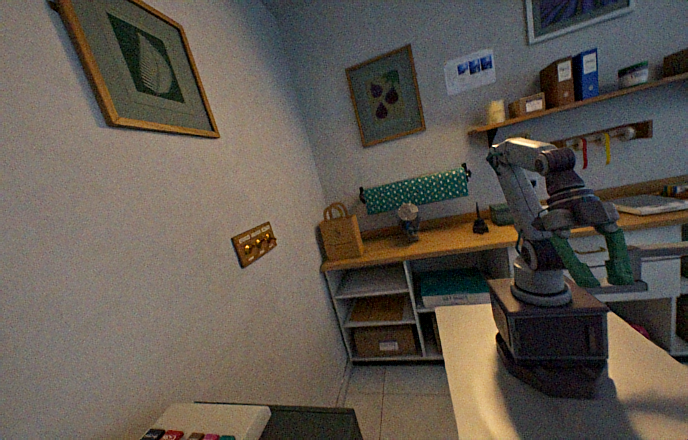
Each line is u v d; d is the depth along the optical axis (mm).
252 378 834
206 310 713
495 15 1385
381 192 1630
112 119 551
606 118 1384
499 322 653
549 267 502
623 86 1227
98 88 536
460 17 1425
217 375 707
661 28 1243
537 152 454
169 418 458
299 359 1134
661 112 1322
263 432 427
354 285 1694
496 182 1598
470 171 1618
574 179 401
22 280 398
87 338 458
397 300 1784
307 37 1648
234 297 826
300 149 1635
